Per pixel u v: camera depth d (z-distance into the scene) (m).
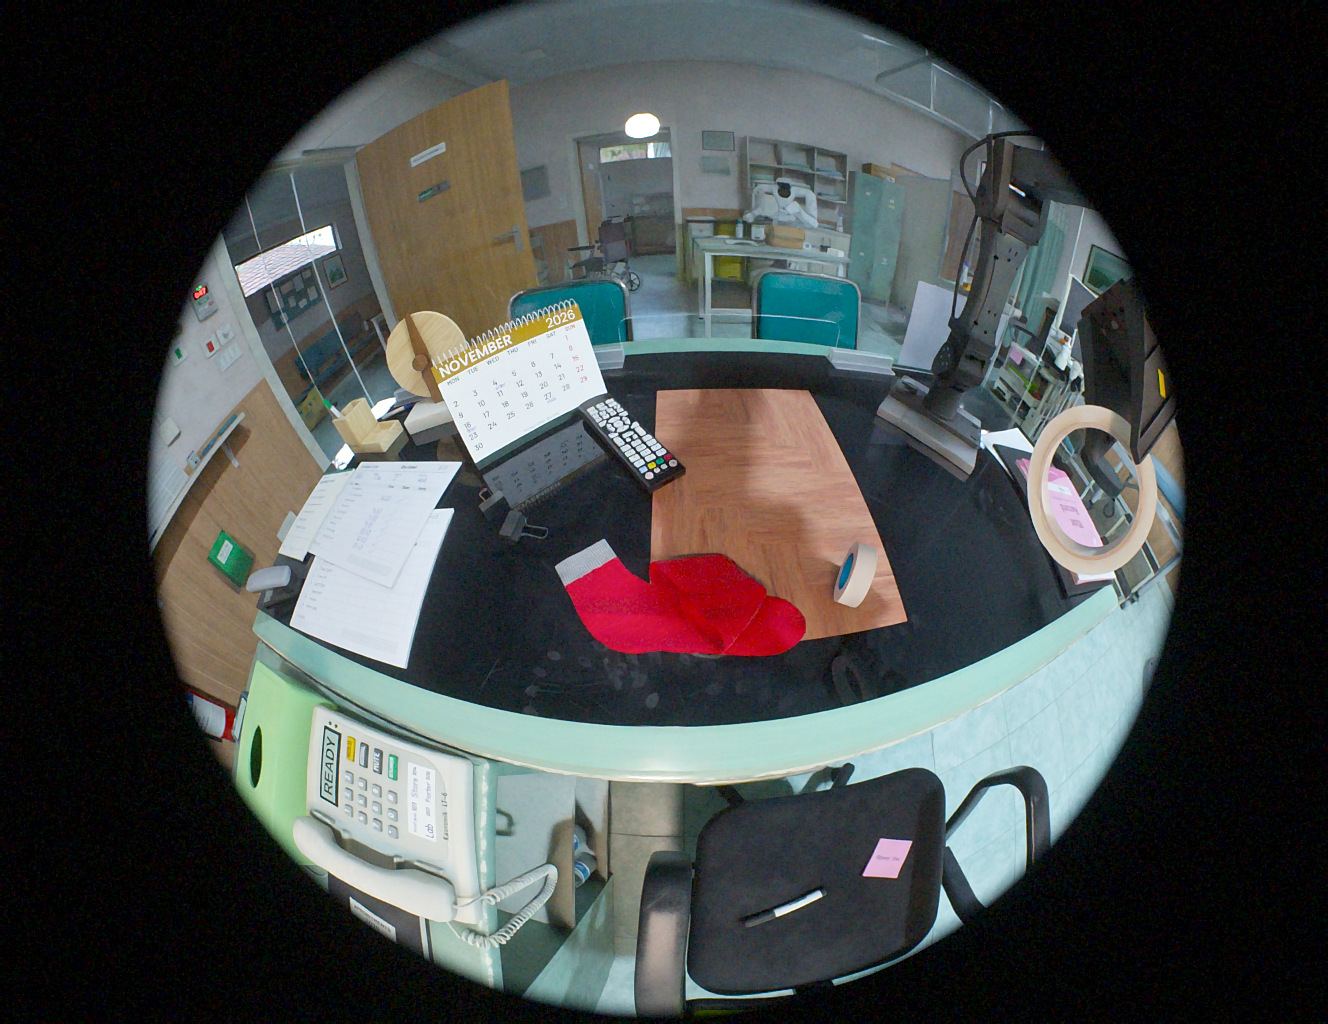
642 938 0.127
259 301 1.219
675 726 0.225
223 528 0.498
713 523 0.350
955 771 0.537
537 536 0.352
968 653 0.220
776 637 0.264
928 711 0.202
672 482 0.391
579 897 0.341
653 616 0.285
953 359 0.340
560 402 0.467
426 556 0.333
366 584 0.304
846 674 0.237
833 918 0.176
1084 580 0.204
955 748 0.593
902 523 0.333
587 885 0.408
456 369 0.361
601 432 0.432
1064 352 0.693
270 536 0.786
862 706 0.221
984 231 0.192
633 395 0.520
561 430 0.473
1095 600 0.194
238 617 0.510
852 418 0.463
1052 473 0.339
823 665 0.246
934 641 0.238
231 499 0.552
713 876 0.281
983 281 0.236
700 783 0.234
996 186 0.123
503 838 0.344
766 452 0.417
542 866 0.208
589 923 0.267
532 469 0.422
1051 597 0.224
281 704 0.132
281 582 0.257
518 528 0.347
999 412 0.494
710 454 0.419
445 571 0.324
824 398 0.499
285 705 0.135
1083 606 0.200
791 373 0.553
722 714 0.229
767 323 0.997
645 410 0.490
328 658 0.241
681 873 0.210
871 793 0.339
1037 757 0.408
